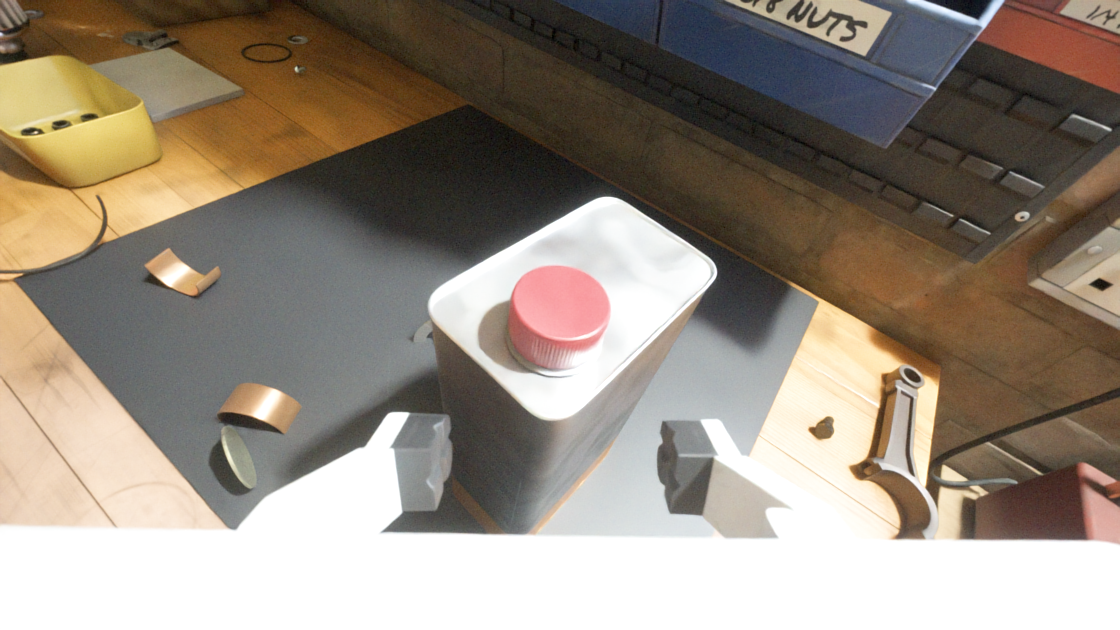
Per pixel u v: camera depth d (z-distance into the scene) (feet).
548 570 0.194
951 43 0.609
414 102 1.983
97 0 2.076
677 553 0.207
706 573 0.196
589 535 0.951
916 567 0.202
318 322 1.166
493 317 0.489
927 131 1.157
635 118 1.656
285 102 1.806
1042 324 1.277
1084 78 0.714
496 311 0.495
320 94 1.890
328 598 0.178
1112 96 0.940
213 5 2.122
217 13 2.151
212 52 1.956
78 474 0.865
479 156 1.783
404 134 1.789
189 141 1.549
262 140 1.624
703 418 1.188
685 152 1.617
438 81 2.151
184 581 0.182
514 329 0.435
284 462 0.936
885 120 0.720
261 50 2.042
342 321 1.181
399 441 0.325
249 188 1.438
